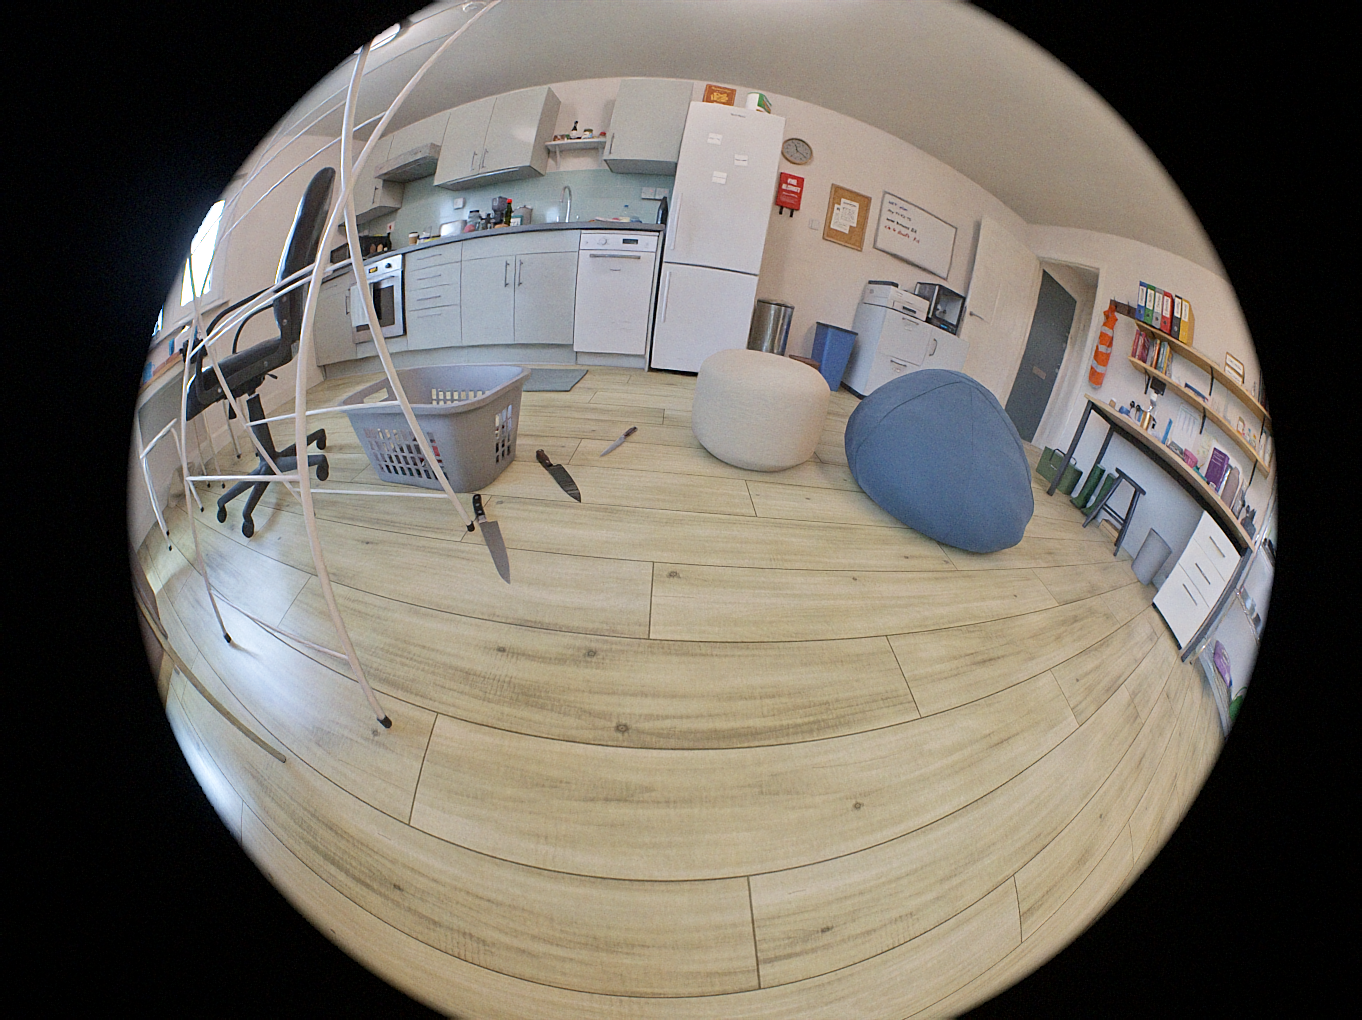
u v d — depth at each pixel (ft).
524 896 0.627
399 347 5.640
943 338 6.676
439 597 1.756
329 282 4.067
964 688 1.675
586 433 3.922
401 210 4.734
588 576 2.158
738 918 0.689
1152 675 1.302
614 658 1.707
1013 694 1.590
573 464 3.294
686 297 5.775
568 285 5.584
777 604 2.188
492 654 1.559
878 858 0.882
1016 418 9.570
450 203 5.107
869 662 1.855
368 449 2.300
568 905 0.648
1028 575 2.771
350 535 1.928
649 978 0.395
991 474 2.599
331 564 1.648
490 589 1.909
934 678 1.753
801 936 0.590
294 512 1.891
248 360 1.009
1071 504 5.251
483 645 1.587
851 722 1.520
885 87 2.694
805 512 3.156
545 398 4.806
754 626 2.019
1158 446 2.322
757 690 1.660
